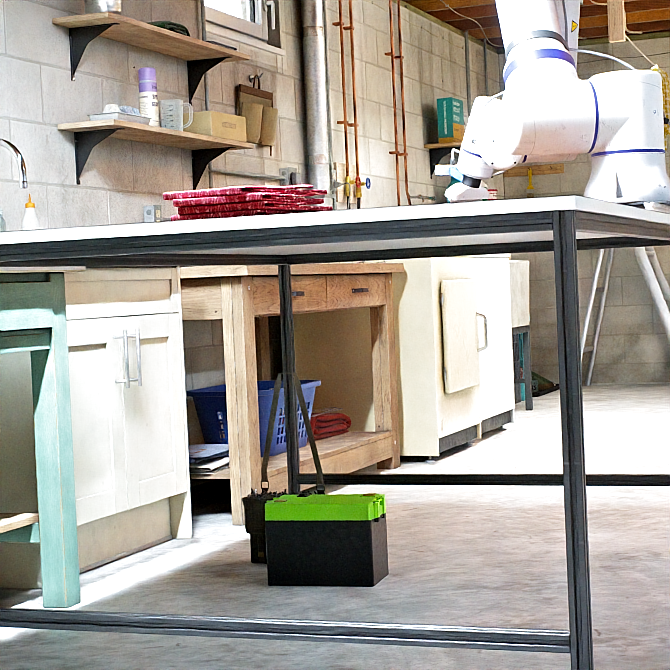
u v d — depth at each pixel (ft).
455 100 29.505
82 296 13.672
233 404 16.161
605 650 10.110
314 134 23.469
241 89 21.241
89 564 13.997
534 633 7.720
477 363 22.541
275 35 22.925
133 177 18.425
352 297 19.229
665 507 16.135
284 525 12.774
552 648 7.687
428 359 20.978
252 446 16.190
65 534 12.268
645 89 10.500
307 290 17.810
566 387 7.608
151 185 18.837
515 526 15.337
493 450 22.254
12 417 13.169
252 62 21.873
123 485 14.211
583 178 34.499
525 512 16.224
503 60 35.058
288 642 10.746
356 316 21.338
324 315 21.513
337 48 25.158
